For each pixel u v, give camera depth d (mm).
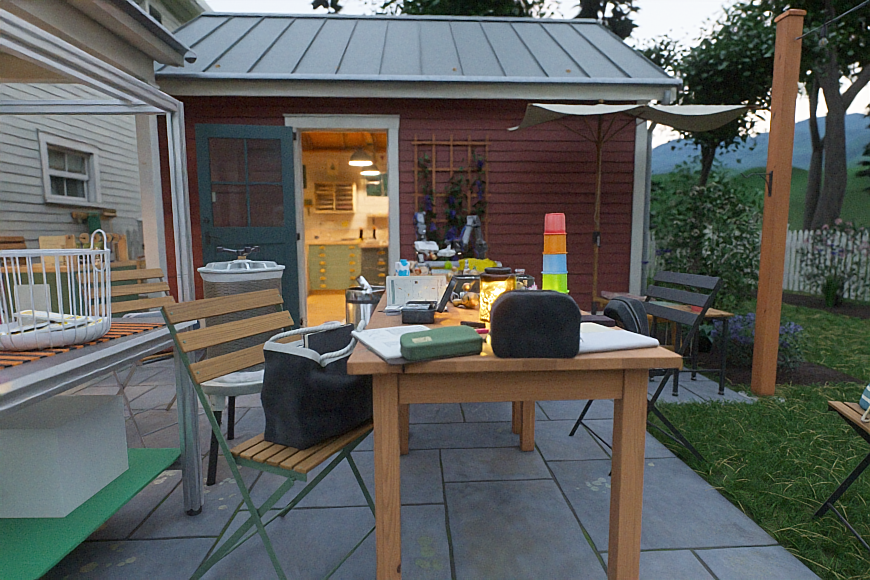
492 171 4733
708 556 1505
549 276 1651
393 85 4389
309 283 7951
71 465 1349
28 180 5345
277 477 2005
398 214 4716
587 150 4761
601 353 1099
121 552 1535
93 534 1629
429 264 3635
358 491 1894
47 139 5598
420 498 1842
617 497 1172
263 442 1304
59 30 3000
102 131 6623
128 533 1634
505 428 2501
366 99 4598
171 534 1625
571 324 1037
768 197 2842
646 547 1550
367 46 5265
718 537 1599
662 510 1756
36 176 5455
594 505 1790
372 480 1978
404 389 1107
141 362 2188
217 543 1581
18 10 2732
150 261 4142
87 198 6439
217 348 1997
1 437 1295
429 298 1795
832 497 1648
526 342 1044
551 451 2233
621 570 1180
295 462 1189
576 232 4848
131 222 7275
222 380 1997
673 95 4534
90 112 1593
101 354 1226
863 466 1612
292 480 1167
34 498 1315
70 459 1345
